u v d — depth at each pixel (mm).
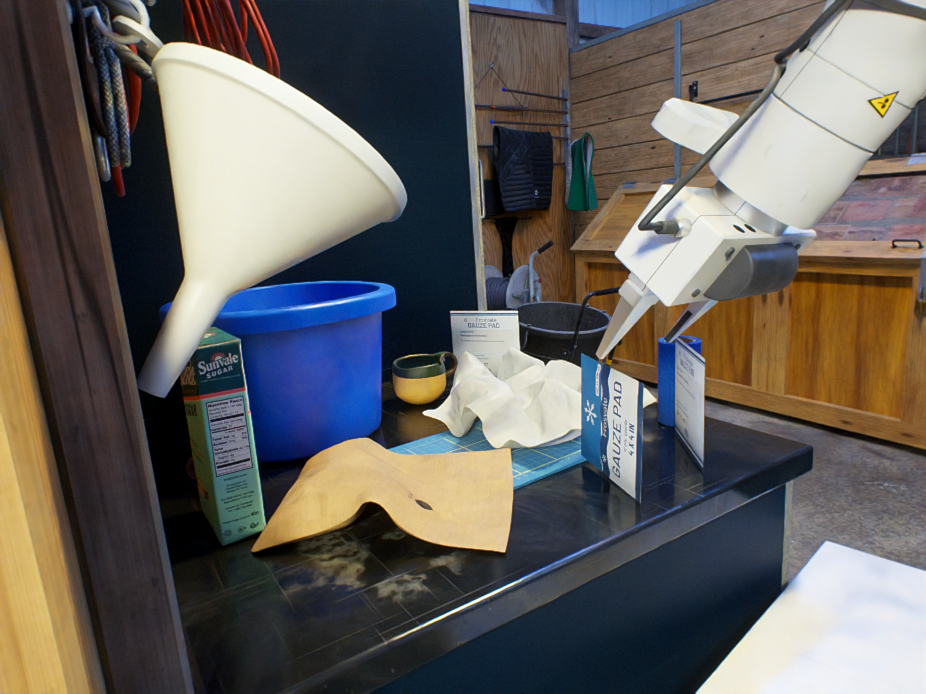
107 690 327
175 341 328
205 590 468
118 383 307
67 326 292
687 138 387
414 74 973
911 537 2019
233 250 321
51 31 273
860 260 2632
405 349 1034
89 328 297
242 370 516
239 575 485
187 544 538
